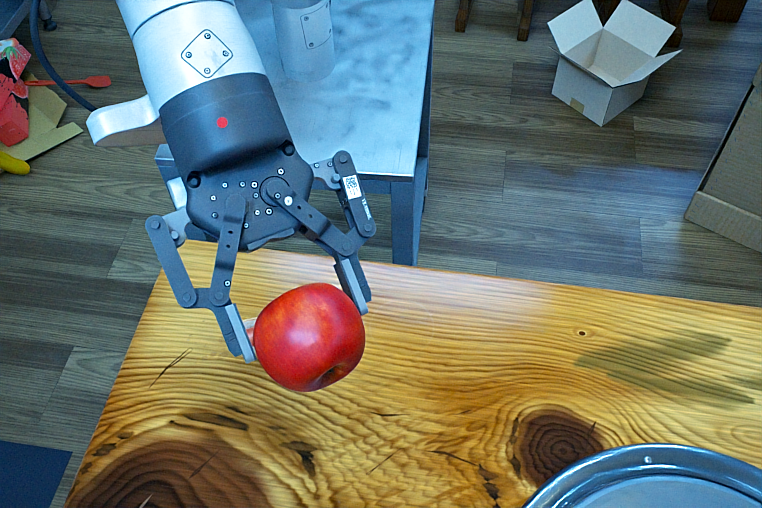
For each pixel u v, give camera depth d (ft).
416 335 2.592
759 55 7.013
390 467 2.310
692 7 7.482
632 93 6.489
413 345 2.568
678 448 2.305
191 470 2.318
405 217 3.715
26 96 6.692
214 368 2.532
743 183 5.331
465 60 7.066
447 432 2.375
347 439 2.368
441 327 2.609
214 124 1.369
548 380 2.477
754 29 7.249
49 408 4.993
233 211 1.414
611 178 6.122
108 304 5.486
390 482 2.281
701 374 2.477
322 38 3.675
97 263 5.715
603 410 2.408
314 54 3.718
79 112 6.750
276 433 2.386
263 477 2.300
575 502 2.245
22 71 6.886
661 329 2.584
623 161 6.233
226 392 2.477
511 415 2.405
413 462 2.318
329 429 2.390
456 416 2.407
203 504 2.254
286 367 1.367
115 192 6.152
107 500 2.268
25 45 7.356
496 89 6.810
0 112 6.341
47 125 6.613
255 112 1.399
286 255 2.814
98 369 5.162
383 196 6.060
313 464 2.321
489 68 6.989
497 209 5.950
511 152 6.326
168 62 1.377
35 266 5.711
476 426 2.385
